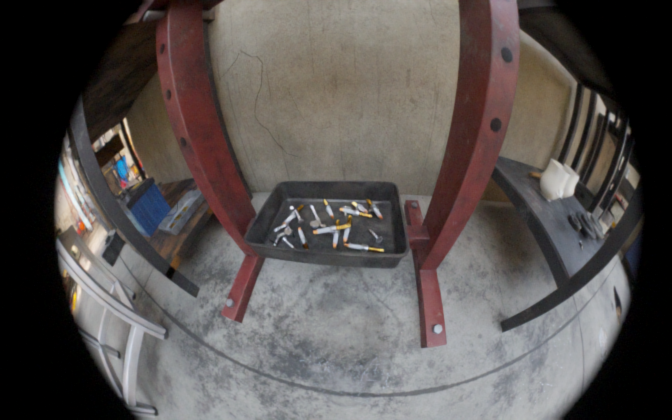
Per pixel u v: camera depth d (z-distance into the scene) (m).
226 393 0.170
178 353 0.200
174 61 0.088
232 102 0.443
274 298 0.388
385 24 0.263
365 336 0.319
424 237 0.347
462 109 0.184
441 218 0.289
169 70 0.091
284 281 0.427
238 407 0.150
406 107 0.444
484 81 0.117
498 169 0.363
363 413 0.180
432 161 0.561
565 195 0.240
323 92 0.435
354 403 0.200
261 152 0.596
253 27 0.251
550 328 0.177
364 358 0.281
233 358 0.251
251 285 0.395
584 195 0.232
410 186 0.650
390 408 0.184
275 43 0.309
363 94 0.432
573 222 0.146
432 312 0.311
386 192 0.413
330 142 0.557
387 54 0.334
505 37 0.057
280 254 0.294
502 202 0.627
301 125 0.517
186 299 0.342
